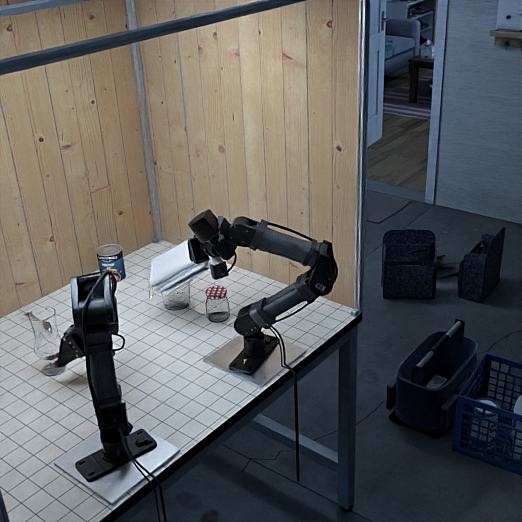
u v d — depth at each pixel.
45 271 2.459
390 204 5.115
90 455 1.761
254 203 2.433
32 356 2.172
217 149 2.444
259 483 2.833
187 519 2.688
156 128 2.599
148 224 2.776
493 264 3.934
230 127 2.366
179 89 2.447
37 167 2.325
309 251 1.896
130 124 2.575
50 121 2.316
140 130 2.619
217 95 2.347
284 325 2.266
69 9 2.261
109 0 2.367
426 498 2.731
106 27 2.386
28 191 2.323
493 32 4.280
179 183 2.637
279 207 2.367
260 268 2.540
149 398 1.974
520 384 3.305
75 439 1.841
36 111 2.267
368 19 1.896
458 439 2.907
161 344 2.201
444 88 4.717
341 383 2.427
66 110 2.352
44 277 2.463
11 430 1.881
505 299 3.953
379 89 6.119
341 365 2.393
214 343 2.194
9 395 2.011
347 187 2.159
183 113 2.481
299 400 3.268
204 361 2.107
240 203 2.476
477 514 2.655
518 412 2.805
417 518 2.649
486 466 2.864
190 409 1.927
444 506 2.694
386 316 3.851
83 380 2.058
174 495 2.795
